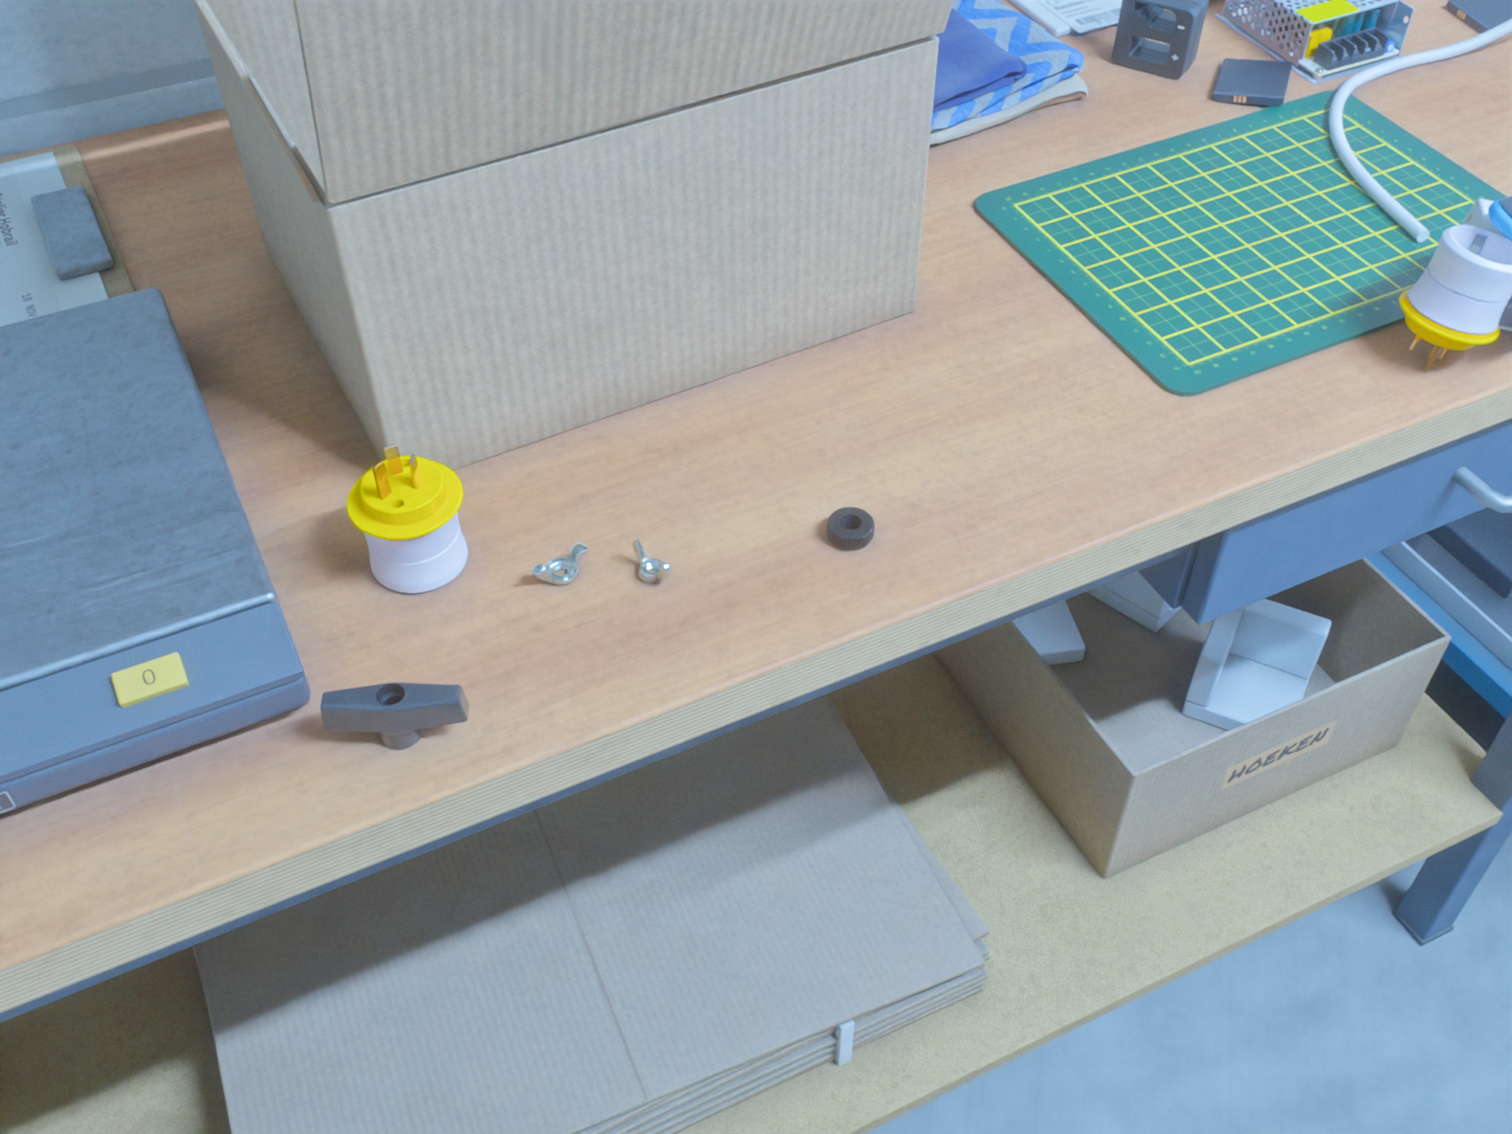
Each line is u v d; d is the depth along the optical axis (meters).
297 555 0.757
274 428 0.823
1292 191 0.969
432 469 0.721
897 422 0.824
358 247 0.685
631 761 0.702
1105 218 0.950
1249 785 1.366
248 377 0.853
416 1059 1.167
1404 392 0.838
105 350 0.800
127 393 0.775
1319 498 0.855
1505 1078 1.487
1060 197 0.967
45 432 0.755
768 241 0.801
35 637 0.663
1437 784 1.433
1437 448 0.877
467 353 0.753
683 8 0.660
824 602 0.733
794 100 0.749
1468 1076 1.488
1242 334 0.869
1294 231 0.938
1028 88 1.033
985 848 1.386
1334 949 1.582
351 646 0.716
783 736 1.376
